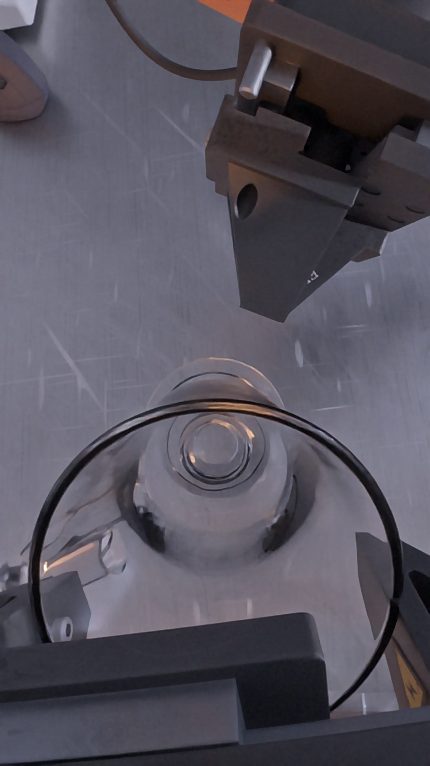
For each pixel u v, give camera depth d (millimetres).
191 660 62
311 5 121
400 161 118
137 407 310
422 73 114
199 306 323
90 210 359
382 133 140
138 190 357
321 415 291
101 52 405
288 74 122
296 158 133
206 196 347
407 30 122
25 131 392
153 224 347
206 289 326
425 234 313
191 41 392
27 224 365
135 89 386
